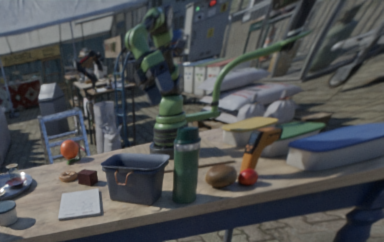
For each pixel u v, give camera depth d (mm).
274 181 963
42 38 11172
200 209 941
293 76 5169
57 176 1397
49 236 954
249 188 955
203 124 4121
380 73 4270
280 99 3145
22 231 995
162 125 1233
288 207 1007
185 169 885
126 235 1022
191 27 6922
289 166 1031
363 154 949
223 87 3640
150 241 1043
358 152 943
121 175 972
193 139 840
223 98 3679
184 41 841
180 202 949
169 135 1230
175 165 904
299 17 1074
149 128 4724
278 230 1963
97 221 958
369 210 1028
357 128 1001
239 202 937
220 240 1984
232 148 1272
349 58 5262
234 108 3337
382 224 1861
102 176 1287
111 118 3554
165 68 823
